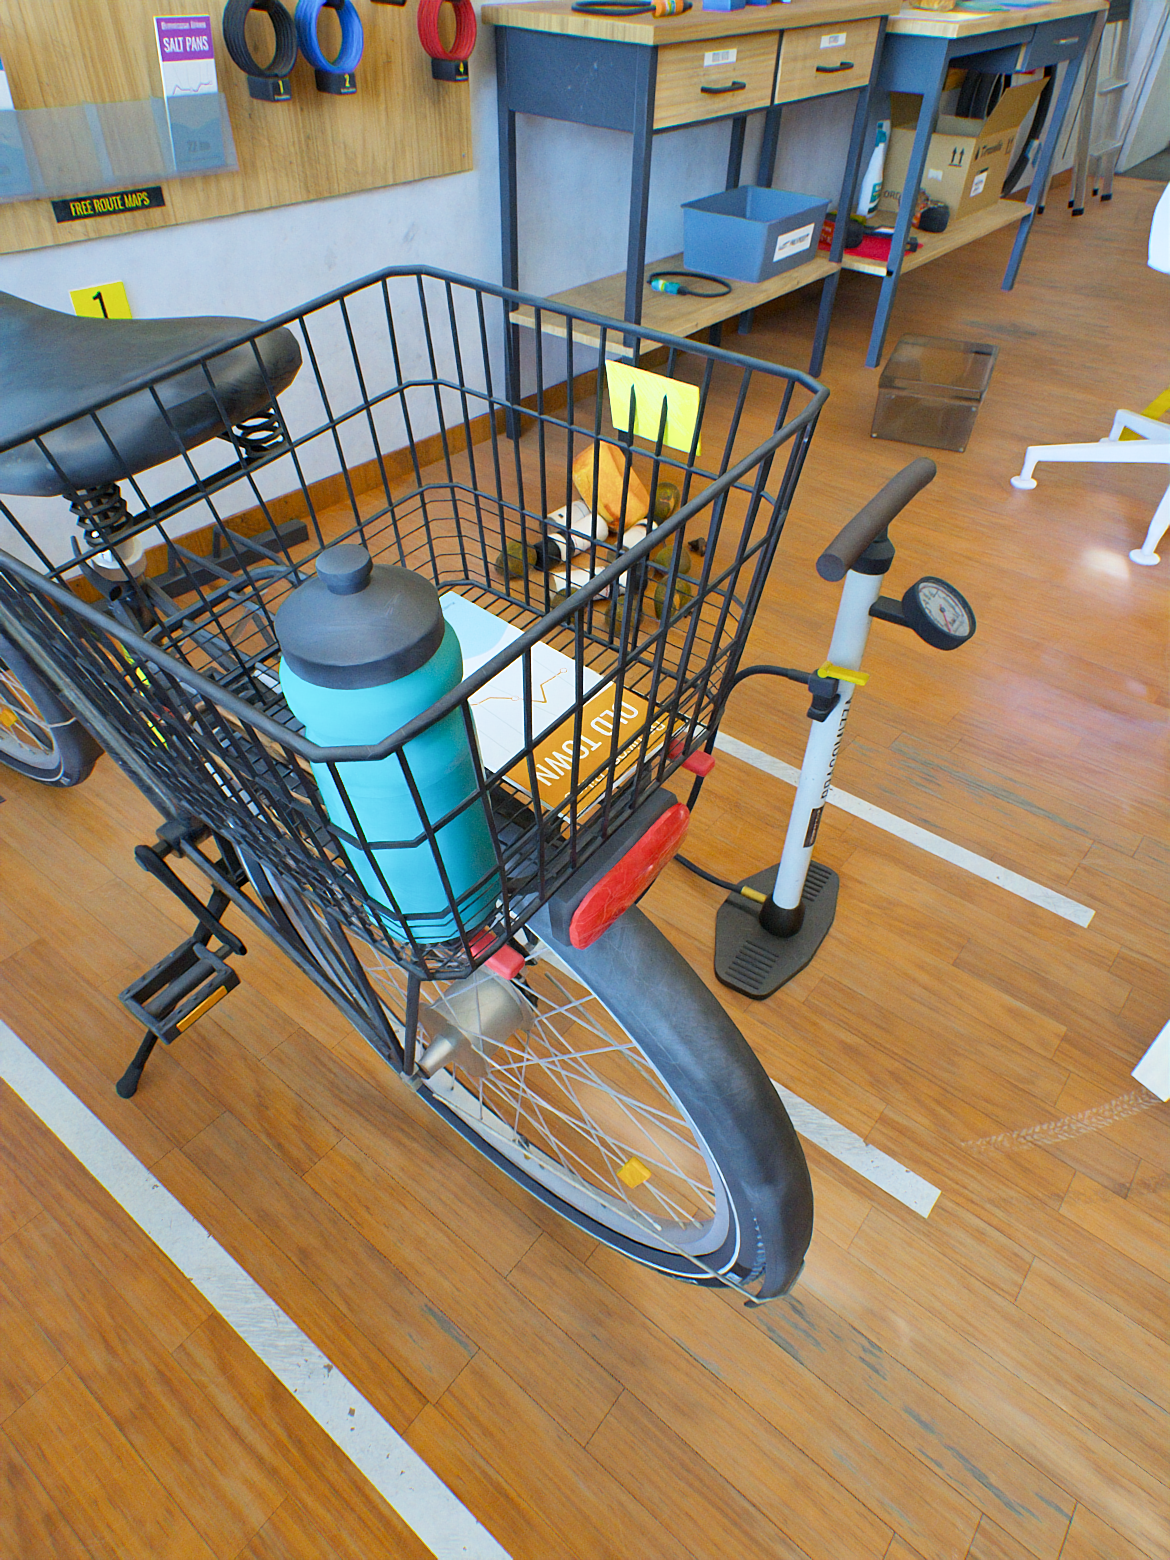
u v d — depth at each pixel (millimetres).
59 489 531
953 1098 1227
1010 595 2149
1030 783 1681
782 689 1864
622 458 2236
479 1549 882
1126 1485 938
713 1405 970
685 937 1404
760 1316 1031
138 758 1106
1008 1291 1059
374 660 368
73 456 523
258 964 1346
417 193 2195
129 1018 1277
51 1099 1189
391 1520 897
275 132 1878
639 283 2226
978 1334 1027
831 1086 1233
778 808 1614
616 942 614
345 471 613
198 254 1876
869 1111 1209
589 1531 895
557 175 2496
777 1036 1285
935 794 1652
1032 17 2931
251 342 541
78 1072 1218
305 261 2052
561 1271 1057
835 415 2896
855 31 2481
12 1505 901
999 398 3026
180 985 986
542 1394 972
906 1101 1221
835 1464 938
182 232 1837
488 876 438
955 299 3784
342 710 380
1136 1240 1106
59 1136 1155
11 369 578
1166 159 5912
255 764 596
